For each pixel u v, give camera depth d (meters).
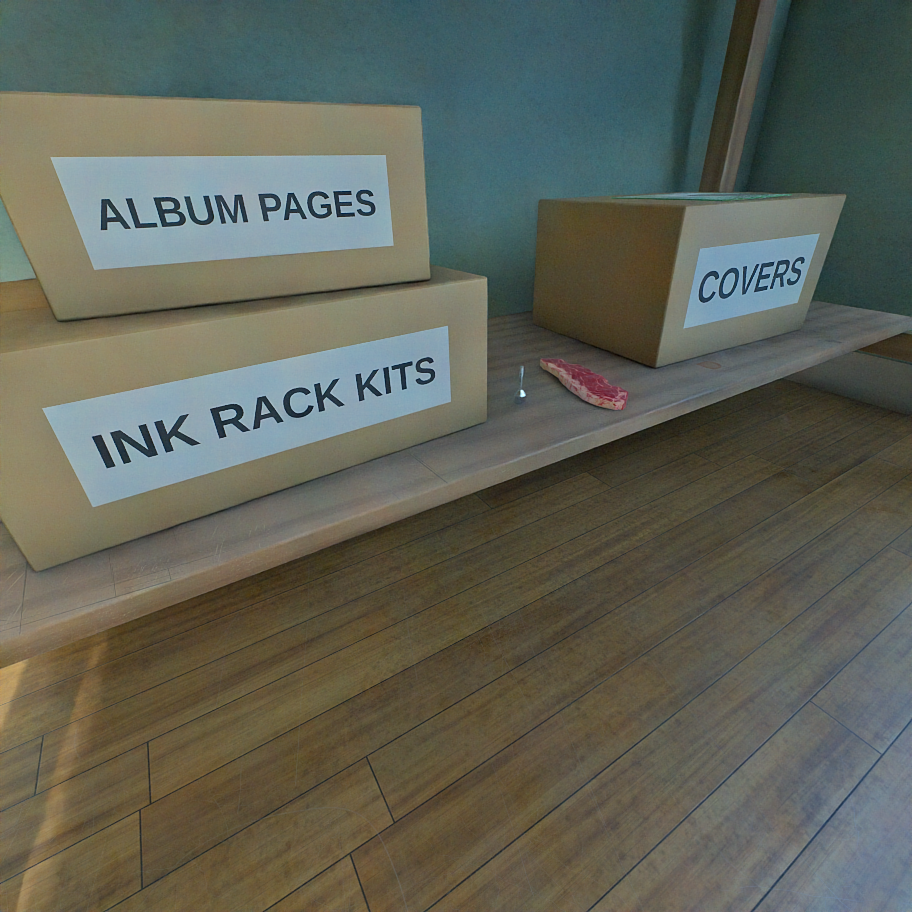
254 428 0.326
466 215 0.752
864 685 0.448
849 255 0.948
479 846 0.347
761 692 0.445
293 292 0.331
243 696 0.452
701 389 0.507
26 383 0.248
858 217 0.920
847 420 0.917
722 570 0.581
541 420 0.452
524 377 0.548
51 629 0.256
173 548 0.305
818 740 0.406
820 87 0.913
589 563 0.596
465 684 0.458
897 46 0.812
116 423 0.279
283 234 0.313
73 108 0.246
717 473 0.767
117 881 0.334
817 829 0.352
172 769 0.397
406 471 0.378
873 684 0.449
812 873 0.330
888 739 0.406
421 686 0.457
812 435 0.869
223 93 0.540
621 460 0.808
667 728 0.418
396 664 0.478
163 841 0.354
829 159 0.932
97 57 0.478
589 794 0.375
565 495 0.723
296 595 0.561
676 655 0.480
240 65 0.537
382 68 0.610
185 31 0.503
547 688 0.453
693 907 0.316
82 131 0.251
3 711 0.444
